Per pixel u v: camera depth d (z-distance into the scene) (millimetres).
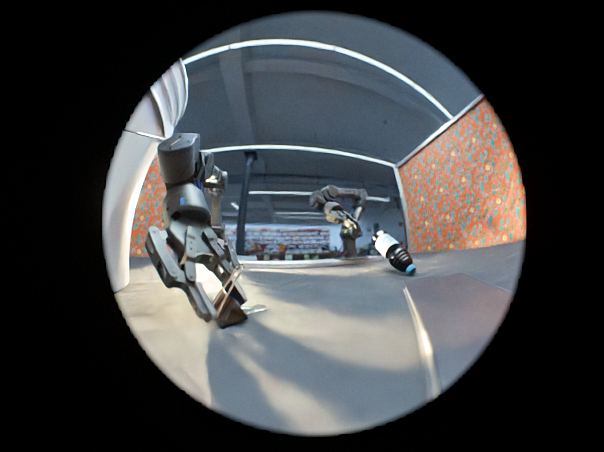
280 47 775
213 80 989
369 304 149
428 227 687
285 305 162
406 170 850
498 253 141
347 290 221
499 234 221
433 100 1013
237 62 712
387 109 1860
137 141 54
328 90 1619
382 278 273
